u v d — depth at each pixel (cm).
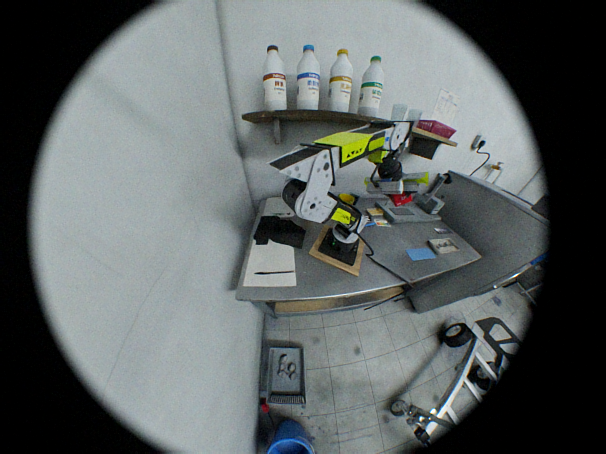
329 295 32.4
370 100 31.5
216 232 36.8
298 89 32.1
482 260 34.7
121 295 9.3
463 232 46.5
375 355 61.5
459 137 41.3
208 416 13.8
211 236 33.9
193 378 15.7
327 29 21.8
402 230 51.2
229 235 46.0
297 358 66.7
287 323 87.0
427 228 51.2
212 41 19.5
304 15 18.6
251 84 36.3
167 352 13.1
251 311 62.1
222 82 31.2
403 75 29.2
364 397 42.5
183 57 13.8
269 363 58.2
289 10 17.4
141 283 12.5
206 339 23.9
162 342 13.0
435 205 51.8
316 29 22.1
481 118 29.5
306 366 62.4
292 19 19.7
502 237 25.7
